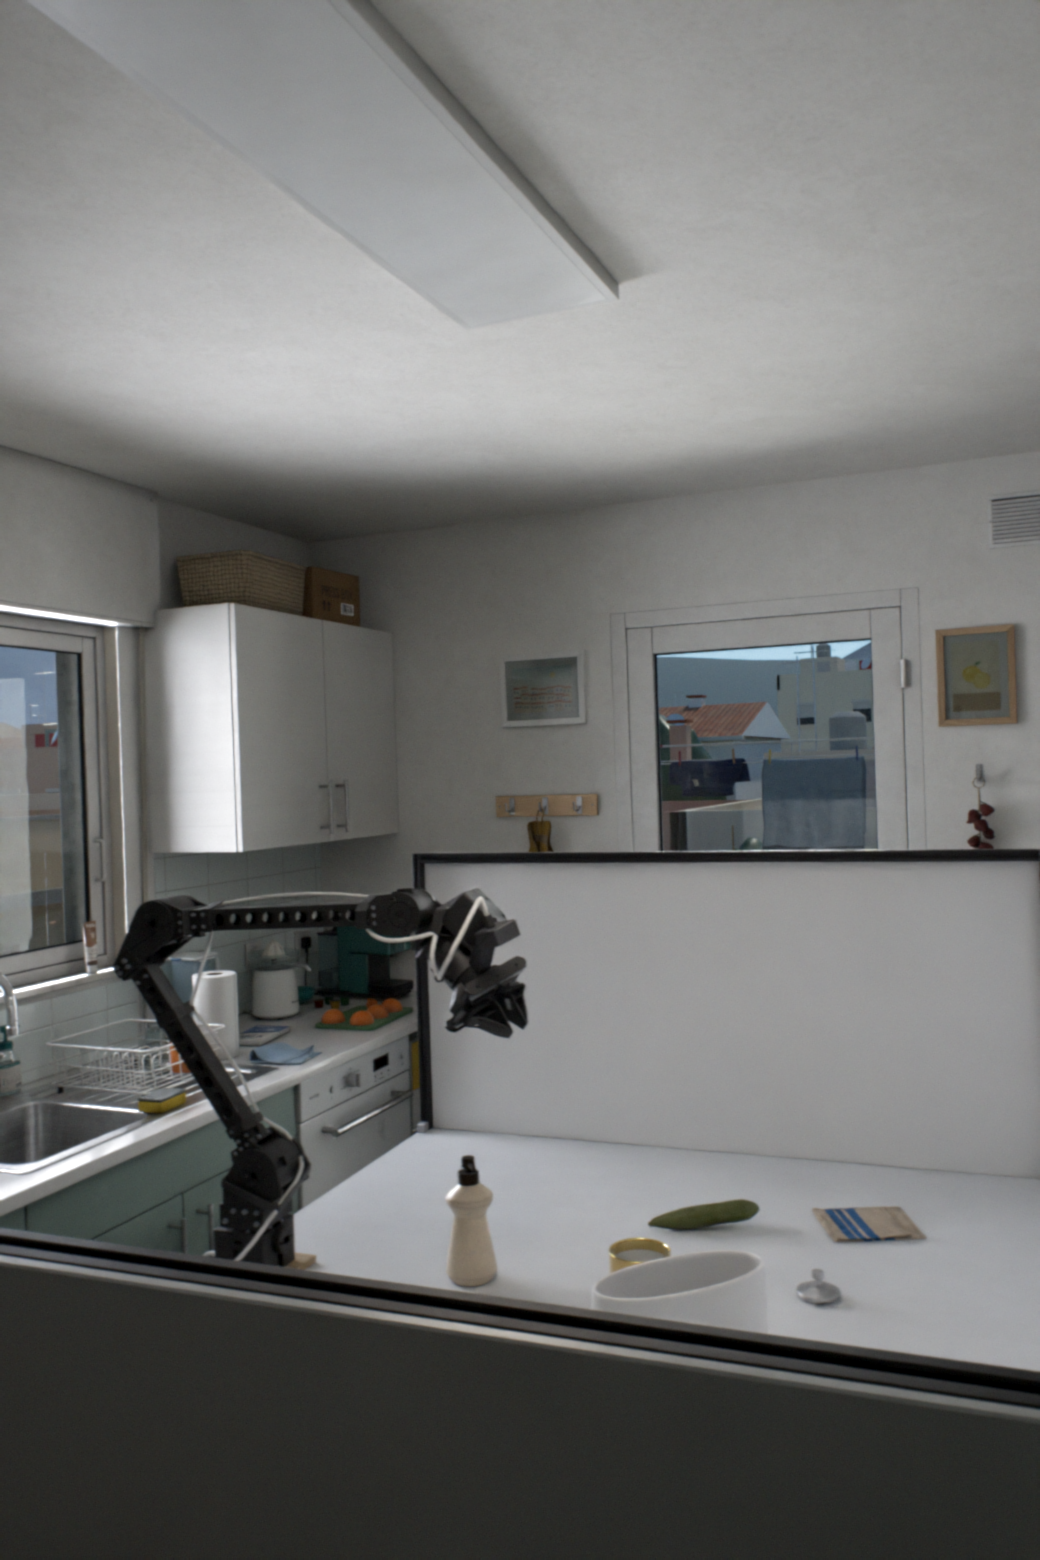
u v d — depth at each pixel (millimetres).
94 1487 389
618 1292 1250
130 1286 382
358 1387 353
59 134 1553
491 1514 338
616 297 2076
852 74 1477
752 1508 311
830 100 1533
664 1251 1592
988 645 3385
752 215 1847
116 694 3373
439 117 1489
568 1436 329
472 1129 2426
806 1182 2065
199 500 3591
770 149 1651
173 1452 377
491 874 2402
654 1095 2287
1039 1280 1649
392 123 1498
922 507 3461
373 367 2476
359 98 1441
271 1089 2937
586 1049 2335
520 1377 334
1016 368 2618
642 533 3795
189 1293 374
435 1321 348
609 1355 325
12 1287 400
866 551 3525
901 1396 299
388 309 2171
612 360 2481
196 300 2102
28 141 1568
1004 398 2834
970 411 2932
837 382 2674
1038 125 1611
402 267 1923
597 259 1988
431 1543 345
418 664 4120
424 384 2594
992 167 1722
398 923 1644
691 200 1792
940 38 1409
